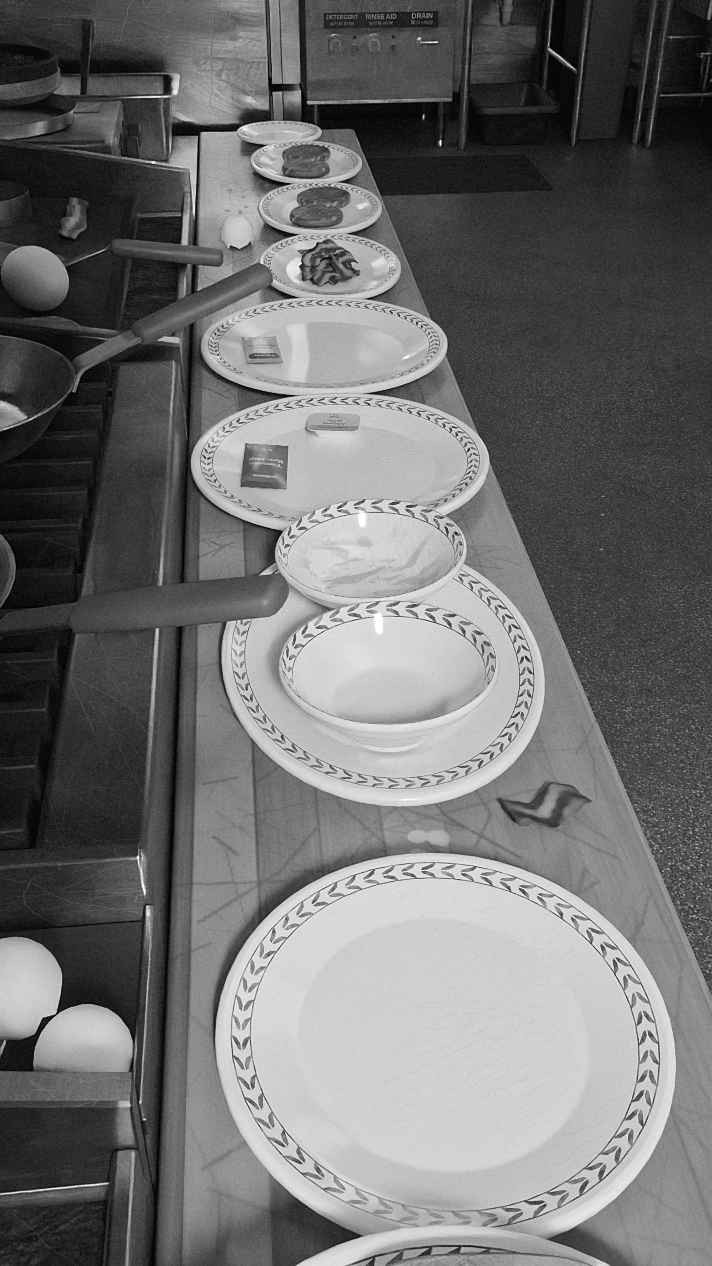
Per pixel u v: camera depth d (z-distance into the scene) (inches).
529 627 31.61
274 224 61.47
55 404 34.02
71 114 65.63
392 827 26.74
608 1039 21.60
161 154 74.20
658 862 73.04
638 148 217.33
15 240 56.47
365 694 28.81
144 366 41.56
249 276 37.25
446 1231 17.95
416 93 212.14
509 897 24.16
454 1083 21.00
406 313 50.74
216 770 28.30
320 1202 18.82
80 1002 21.72
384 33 206.18
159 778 25.27
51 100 69.40
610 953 22.91
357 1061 21.36
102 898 22.94
